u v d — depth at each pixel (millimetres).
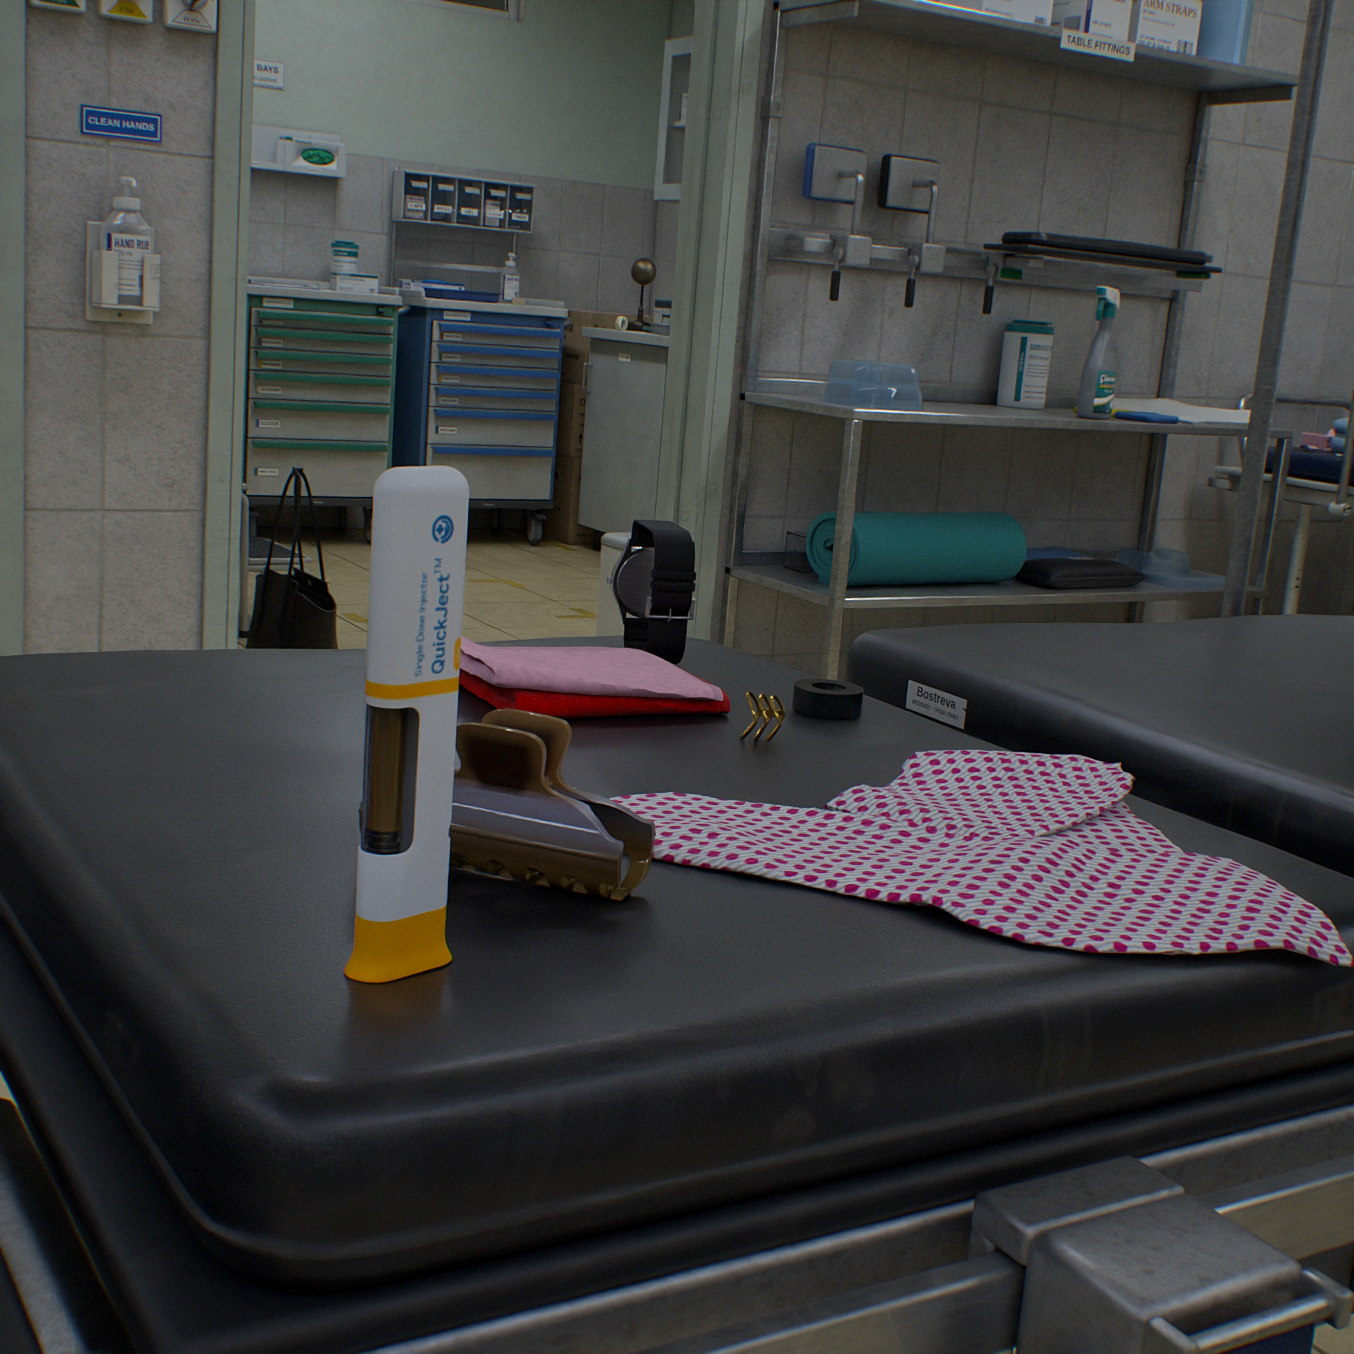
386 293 6877
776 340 3666
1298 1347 455
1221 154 4197
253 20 2976
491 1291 420
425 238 7303
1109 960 528
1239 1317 453
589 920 525
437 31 7139
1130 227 4100
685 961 496
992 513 3737
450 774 470
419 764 461
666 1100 438
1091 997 514
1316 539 4671
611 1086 432
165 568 3113
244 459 6609
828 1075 464
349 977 468
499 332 6956
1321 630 1177
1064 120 3931
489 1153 414
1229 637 1129
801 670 3886
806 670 3893
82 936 509
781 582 3541
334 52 6945
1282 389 4480
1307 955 556
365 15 6976
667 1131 438
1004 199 3893
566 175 7565
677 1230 449
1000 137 3850
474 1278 420
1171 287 4044
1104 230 4063
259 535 6984
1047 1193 489
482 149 7346
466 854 547
